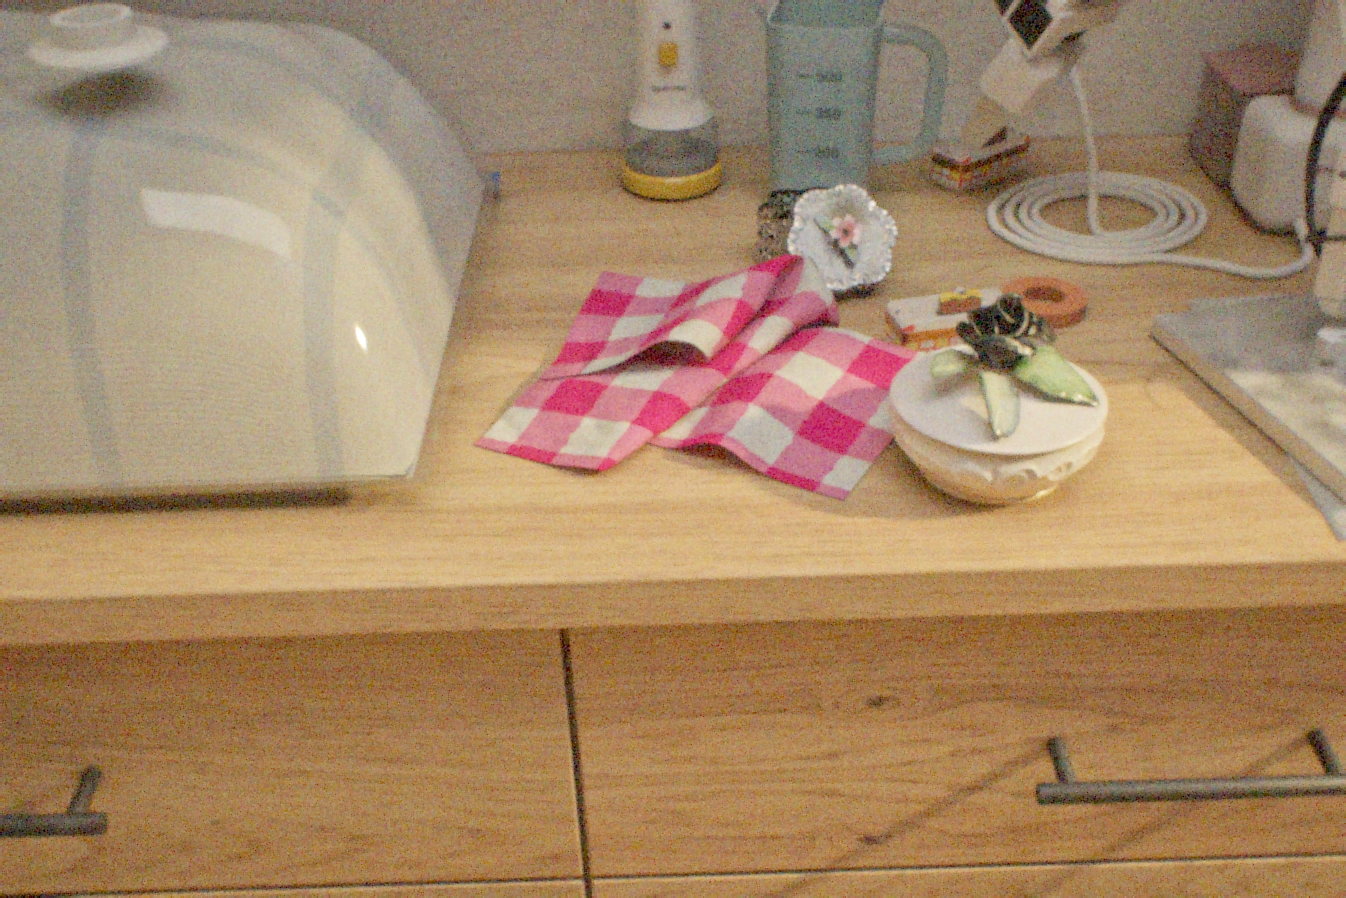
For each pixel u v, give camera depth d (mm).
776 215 917
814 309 786
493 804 736
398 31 1014
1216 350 769
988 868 773
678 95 947
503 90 1040
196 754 711
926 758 725
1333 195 719
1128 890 784
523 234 940
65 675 681
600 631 673
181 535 672
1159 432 729
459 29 1015
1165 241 906
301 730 704
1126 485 691
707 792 734
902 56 1033
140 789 724
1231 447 716
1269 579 649
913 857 765
